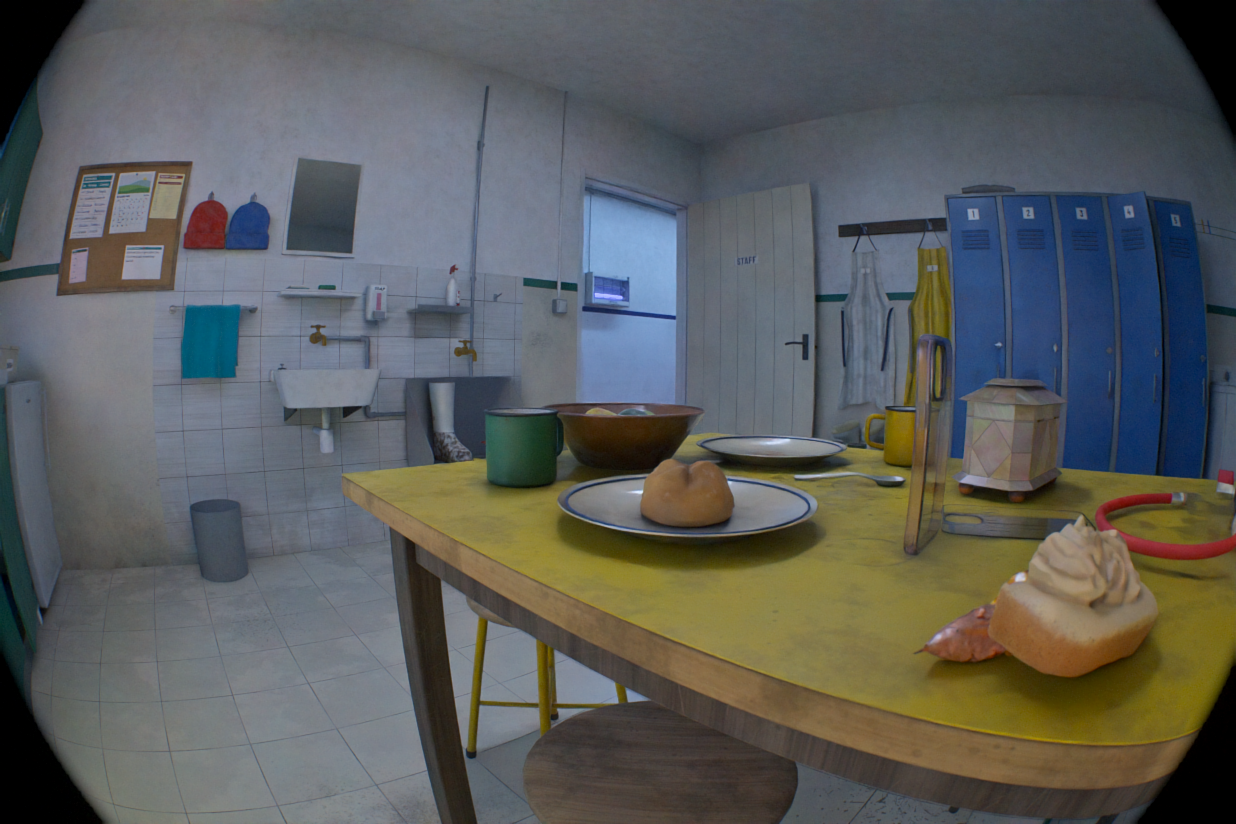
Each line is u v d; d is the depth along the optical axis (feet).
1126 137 6.084
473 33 8.003
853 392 11.098
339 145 7.627
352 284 8.077
